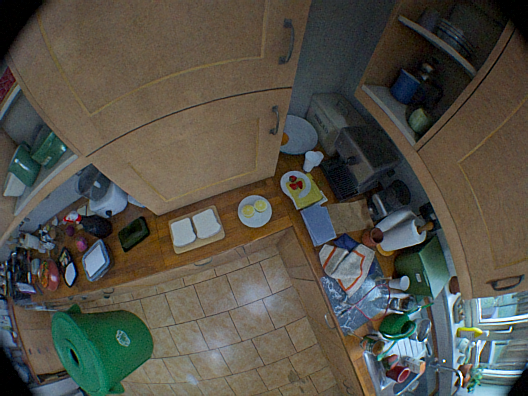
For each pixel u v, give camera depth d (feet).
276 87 1.292
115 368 1.624
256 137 1.849
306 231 2.536
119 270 2.001
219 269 4.947
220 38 0.759
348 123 2.587
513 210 0.377
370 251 2.387
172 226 2.293
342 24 1.549
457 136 0.768
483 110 0.449
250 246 3.290
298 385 3.601
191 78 0.933
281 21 0.737
